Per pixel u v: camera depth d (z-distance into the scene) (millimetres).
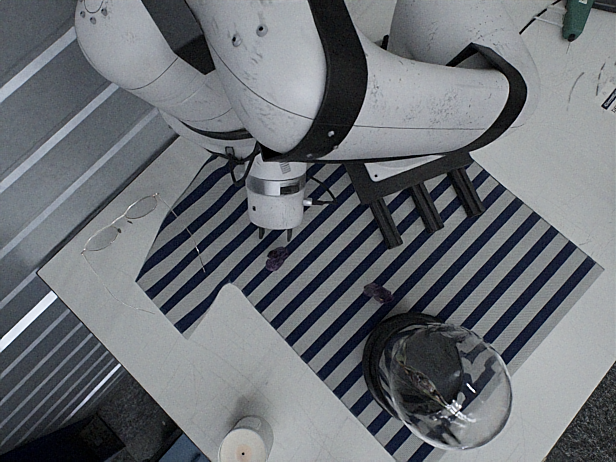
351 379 545
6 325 636
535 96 302
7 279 563
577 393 534
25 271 581
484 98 256
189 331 566
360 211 597
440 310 561
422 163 578
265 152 247
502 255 576
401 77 208
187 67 267
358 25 672
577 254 573
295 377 549
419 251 581
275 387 547
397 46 387
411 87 213
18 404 869
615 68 639
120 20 232
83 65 424
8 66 366
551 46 652
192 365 557
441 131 255
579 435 1332
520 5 671
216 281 581
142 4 226
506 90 269
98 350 1012
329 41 185
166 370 557
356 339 556
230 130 353
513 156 611
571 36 637
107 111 493
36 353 774
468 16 311
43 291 650
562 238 579
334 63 184
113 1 229
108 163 559
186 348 563
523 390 537
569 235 582
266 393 546
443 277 571
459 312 560
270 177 465
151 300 576
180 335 567
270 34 187
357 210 598
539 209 592
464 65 310
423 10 331
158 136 604
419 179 578
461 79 239
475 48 289
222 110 323
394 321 542
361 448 527
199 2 216
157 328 570
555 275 566
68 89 430
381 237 587
